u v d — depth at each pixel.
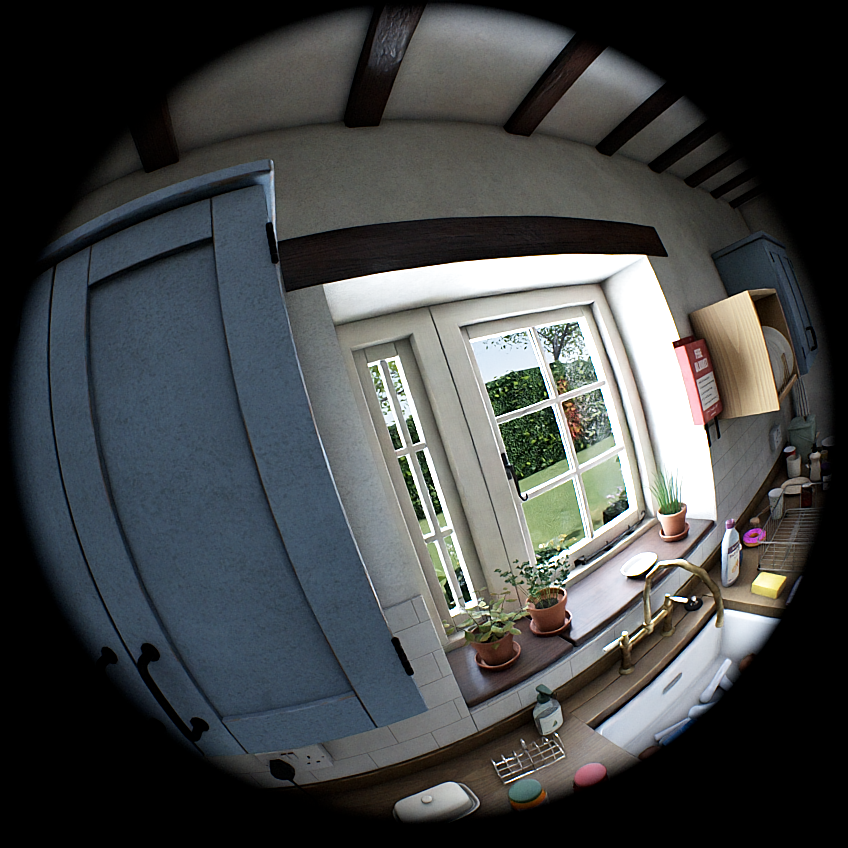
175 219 0.289
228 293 0.301
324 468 0.309
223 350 0.303
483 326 1.091
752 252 0.966
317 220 0.673
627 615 0.771
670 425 1.095
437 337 0.992
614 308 1.199
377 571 0.622
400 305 0.927
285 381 0.308
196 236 0.295
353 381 0.911
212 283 0.305
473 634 0.802
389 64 0.531
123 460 0.260
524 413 1.100
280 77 0.498
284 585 0.292
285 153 0.669
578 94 0.721
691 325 1.011
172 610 0.253
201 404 0.291
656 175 1.159
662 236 1.048
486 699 0.641
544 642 0.776
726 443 0.998
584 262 0.946
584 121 0.865
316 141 0.696
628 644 0.681
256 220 0.316
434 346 0.986
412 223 0.728
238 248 0.308
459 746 0.586
